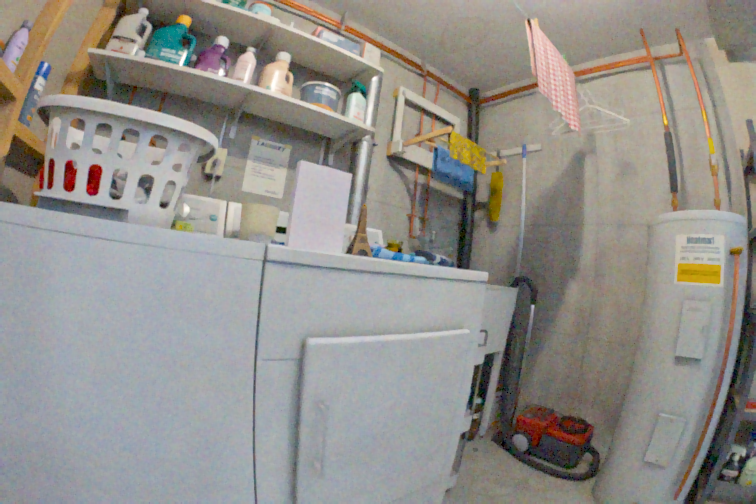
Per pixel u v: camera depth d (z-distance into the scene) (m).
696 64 0.898
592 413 1.251
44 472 0.245
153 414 0.409
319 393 0.579
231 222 1.010
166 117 0.532
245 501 0.493
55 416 0.291
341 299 0.642
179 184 0.628
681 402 0.625
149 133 0.532
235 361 0.507
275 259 0.555
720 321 0.587
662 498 0.547
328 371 0.591
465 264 2.029
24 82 0.369
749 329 0.675
